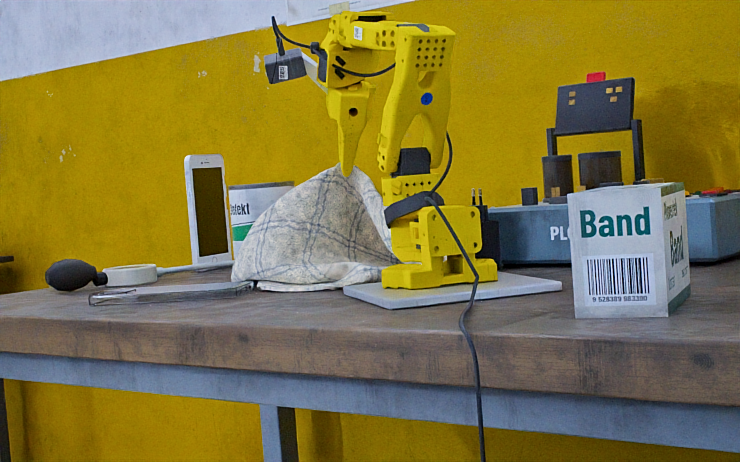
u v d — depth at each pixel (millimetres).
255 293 1170
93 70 2040
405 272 1007
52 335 1096
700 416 722
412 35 1013
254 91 1783
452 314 878
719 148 1308
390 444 1670
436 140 1078
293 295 1119
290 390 957
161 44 1915
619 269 787
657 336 697
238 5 1789
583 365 723
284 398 962
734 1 1281
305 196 1220
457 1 1522
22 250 2237
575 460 1470
